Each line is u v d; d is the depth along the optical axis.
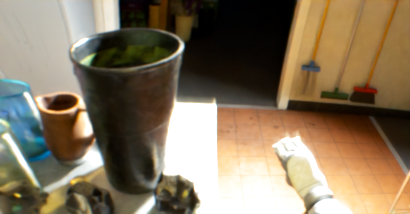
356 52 2.741
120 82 0.520
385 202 2.323
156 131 0.661
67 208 0.587
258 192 2.050
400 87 3.142
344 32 2.579
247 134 2.474
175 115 1.023
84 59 0.575
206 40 3.684
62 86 1.671
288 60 2.591
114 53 0.655
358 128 3.004
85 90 0.526
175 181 0.693
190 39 3.602
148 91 0.576
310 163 0.703
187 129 0.987
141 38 0.677
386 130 3.125
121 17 3.012
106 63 0.649
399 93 3.189
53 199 0.631
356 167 2.542
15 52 1.469
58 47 1.523
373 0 2.453
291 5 4.582
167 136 0.714
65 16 1.440
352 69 2.846
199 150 0.930
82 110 0.665
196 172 0.860
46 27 1.441
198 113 1.068
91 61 0.602
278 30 4.600
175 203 0.704
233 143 2.345
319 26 2.479
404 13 2.609
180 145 0.922
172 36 0.673
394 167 2.688
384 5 2.510
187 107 1.077
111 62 0.660
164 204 0.694
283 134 2.605
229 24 4.327
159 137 0.681
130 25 3.122
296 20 2.392
